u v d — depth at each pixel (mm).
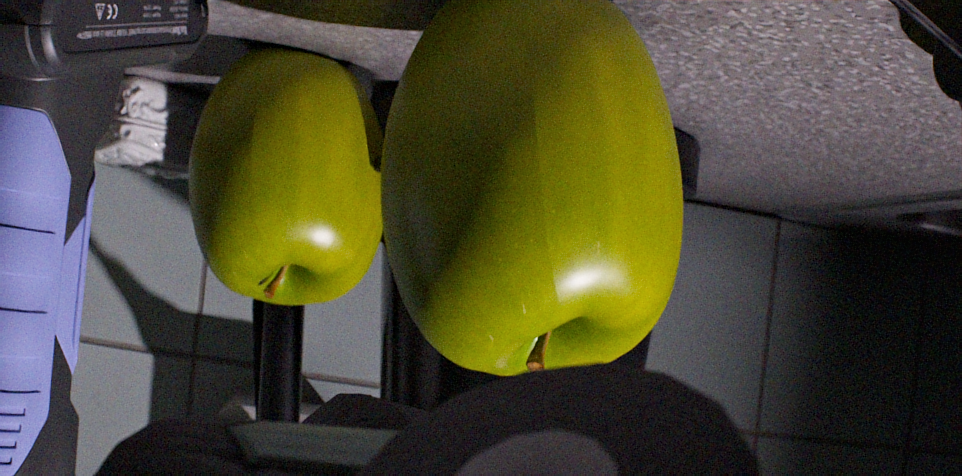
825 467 757
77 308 275
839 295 758
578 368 51
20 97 250
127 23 273
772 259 750
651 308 258
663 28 293
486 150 233
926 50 262
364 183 405
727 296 745
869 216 640
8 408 252
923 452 770
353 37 372
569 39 242
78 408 678
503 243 232
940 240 707
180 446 56
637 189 241
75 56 249
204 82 534
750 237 748
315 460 52
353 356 706
